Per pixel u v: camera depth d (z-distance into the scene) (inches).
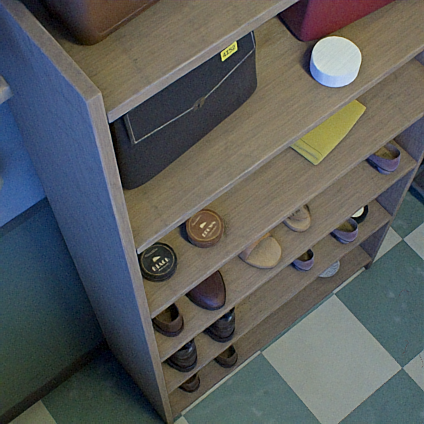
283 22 52.32
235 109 48.66
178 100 42.92
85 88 31.05
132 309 55.63
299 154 61.49
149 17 34.59
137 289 49.98
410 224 102.24
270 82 50.20
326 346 95.12
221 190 46.93
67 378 93.19
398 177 74.01
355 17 51.57
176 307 66.82
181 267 57.34
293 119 48.97
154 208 46.28
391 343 95.26
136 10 33.93
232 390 92.82
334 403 92.11
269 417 91.42
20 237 61.14
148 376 74.63
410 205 103.45
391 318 96.65
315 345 95.18
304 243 71.04
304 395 92.53
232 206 59.51
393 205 83.59
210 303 67.38
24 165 54.12
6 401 85.72
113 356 94.67
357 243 83.92
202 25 34.39
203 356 78.55
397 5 52.92
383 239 91.63
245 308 80.75
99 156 34.66
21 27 32.43
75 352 88.65
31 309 72.33
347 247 83.70
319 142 61.41
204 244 57.29
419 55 64.82
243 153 47.91
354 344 95.22
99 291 66.19
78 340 86.44
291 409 91.82
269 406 91.98
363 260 95.79
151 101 41.41
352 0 49.95
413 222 102.37
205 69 43.06
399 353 94.71
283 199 59.76
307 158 61.03
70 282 73.61
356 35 51.82
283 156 61.41
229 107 47.97
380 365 94.08
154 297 56.34
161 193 46.72
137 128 41.83
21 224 59.77
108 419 91.39
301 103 49.49
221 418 91.39
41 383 88.83
